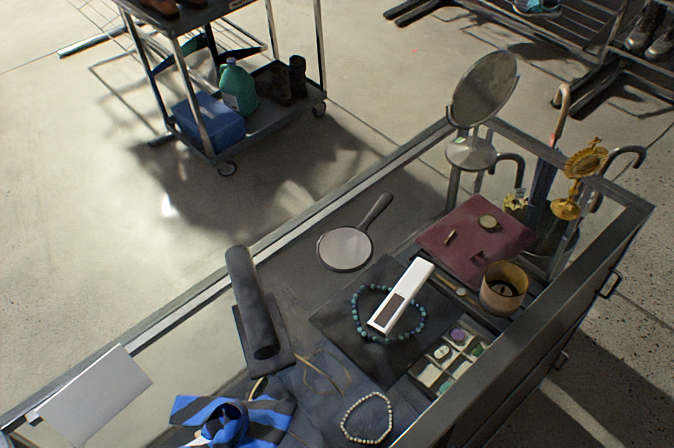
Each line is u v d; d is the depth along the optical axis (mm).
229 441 759
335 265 997
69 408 772
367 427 1199
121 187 2520
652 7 2430
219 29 3442
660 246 2216
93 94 3012
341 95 2948
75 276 2188
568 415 1769
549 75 3022
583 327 1980
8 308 2094
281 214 2383
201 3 1986
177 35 1900
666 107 2810
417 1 3577
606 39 3251
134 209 2425
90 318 2056
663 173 2492
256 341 749
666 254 2188
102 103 2955
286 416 809
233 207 2418
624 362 1886
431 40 3293
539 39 3270
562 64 3090
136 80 3091
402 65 3124
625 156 2574
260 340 748
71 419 779
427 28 3386
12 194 2507
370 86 2996
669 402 1789
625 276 2123
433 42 3278
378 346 1107
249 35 2949
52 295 2129
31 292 2141
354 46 3270
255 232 2318
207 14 1942
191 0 1985
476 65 994
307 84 2771
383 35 3345
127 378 827
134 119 2854
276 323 914
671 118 2750
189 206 2429
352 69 3110
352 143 2684
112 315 2062
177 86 3042
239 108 2547
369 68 3112
